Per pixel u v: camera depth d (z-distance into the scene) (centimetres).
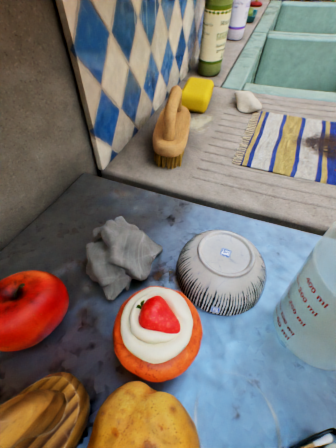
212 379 23.0
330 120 60.9
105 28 37.3
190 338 20.1
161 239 33.2
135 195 38.8
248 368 23.7
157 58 55.5
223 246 27.6
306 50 103.8
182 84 73.1
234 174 46.6
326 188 44.8
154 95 58.8
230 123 59.5
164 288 22.3
